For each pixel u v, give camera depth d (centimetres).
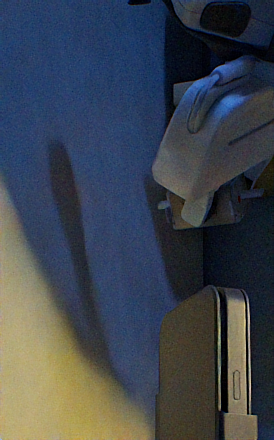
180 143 71.7
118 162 98.4
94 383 88.9
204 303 54.4
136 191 101.8
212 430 51.9
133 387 96.4
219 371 52.2
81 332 87.5
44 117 85.1
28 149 82.0
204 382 53.3
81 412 86.1
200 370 53.9
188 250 113.9
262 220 119.6
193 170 71.9
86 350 88.1
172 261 109.0
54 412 81.7
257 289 117.6
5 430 74.6
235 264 119.2
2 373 75.0
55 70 87.8
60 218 86.0
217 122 70.4
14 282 77.9
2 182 77.7
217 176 74.7
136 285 99.5
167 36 114.4
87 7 95.2
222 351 117.0
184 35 119.7
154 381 101.3
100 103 95.8
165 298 106.1
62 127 88.0
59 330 83.9
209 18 70.4
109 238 94.7
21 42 82.7
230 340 52.9
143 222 102.7
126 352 95.8
